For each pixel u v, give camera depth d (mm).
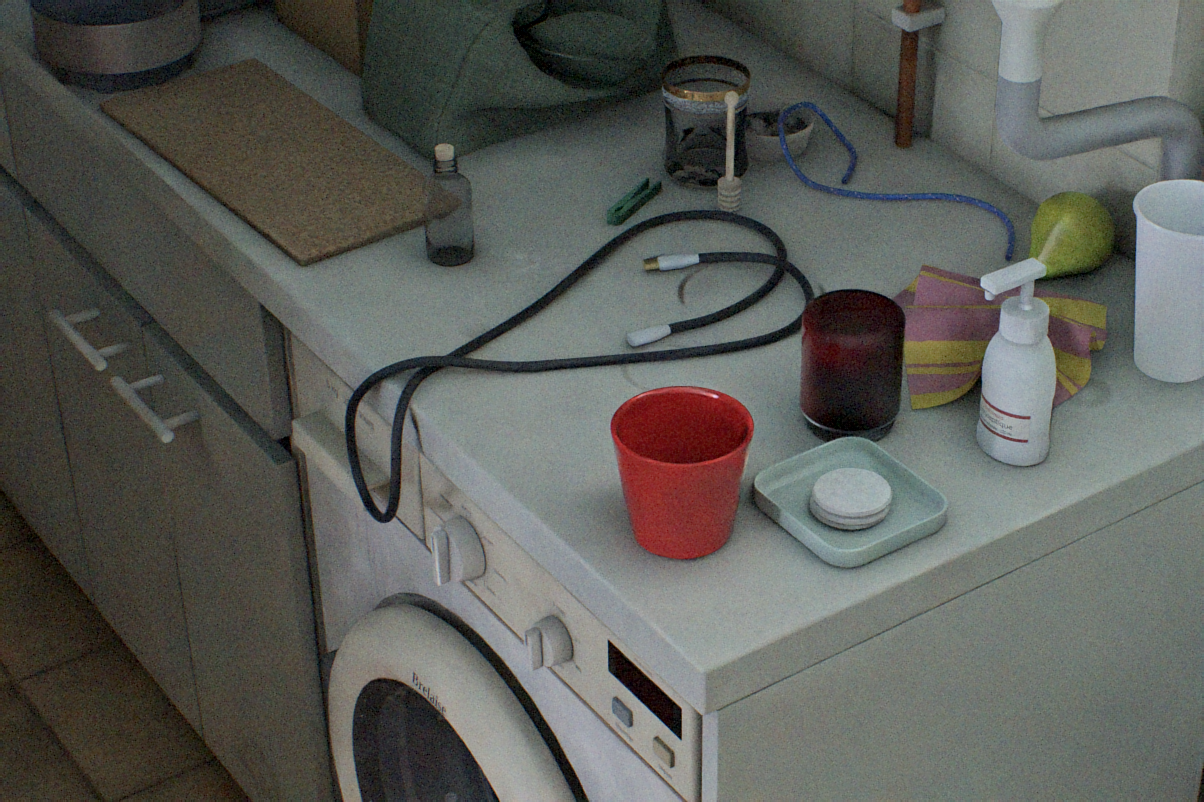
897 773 1691
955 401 1772
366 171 2022
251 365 2028
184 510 2323
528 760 1781
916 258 1950
